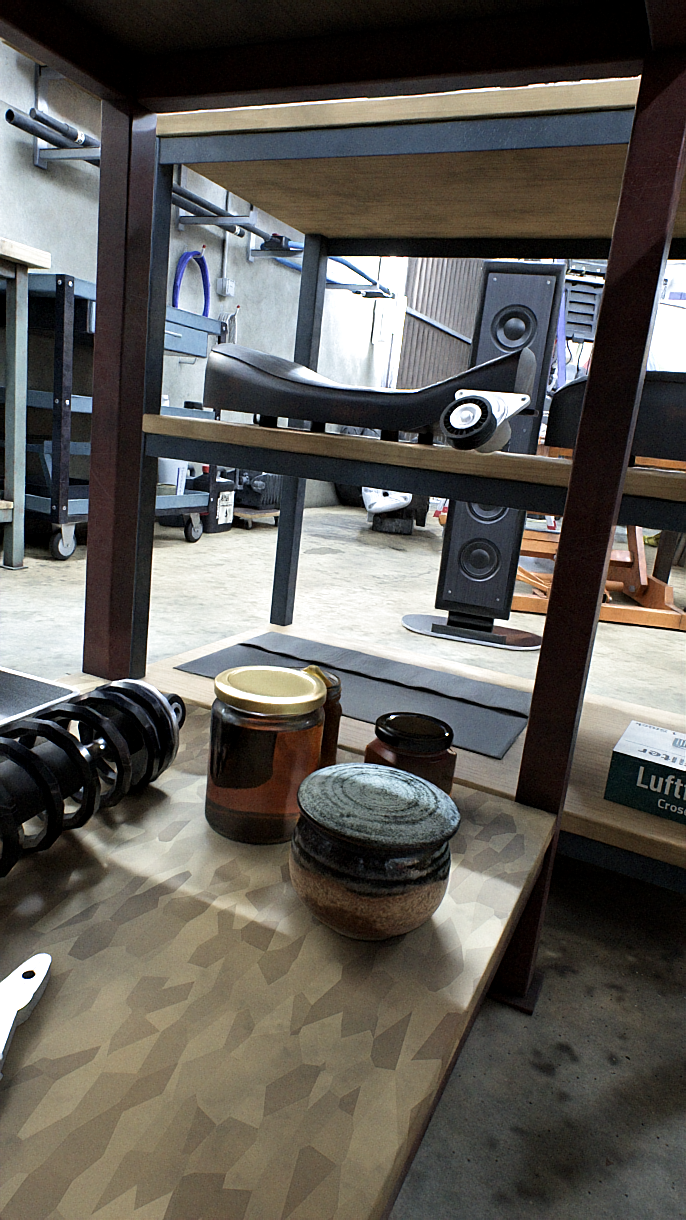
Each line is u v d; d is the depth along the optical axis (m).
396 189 1.074
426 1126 0.427
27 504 2.431
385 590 2.589
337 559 3.089
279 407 1.038
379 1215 0.338
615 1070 0.675
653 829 0.857
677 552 4.014
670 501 0.787
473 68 0.638
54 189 2.705
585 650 0.663
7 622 1.761
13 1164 0.329
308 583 2.562
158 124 0.970
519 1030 0.707
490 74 0.636
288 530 1.487
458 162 0.944
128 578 0.904
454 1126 0.602
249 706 0.556
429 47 0.650
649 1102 0.646
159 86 0.764
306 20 0.666
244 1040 0.405
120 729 0.626
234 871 0.551
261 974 0.453
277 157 0.913
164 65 0.759
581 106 0.765
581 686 0.671
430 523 4.753
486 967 0.483
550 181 0.976
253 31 0.695
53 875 0.524
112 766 0.672
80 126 2.753
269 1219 0.318
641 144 0.590
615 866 0.866
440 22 0.645
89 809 0.555
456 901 0.546
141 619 1.122
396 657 1.400
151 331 1.027
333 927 0.478
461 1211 0.538
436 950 0.492
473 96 0.807
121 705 0.610
